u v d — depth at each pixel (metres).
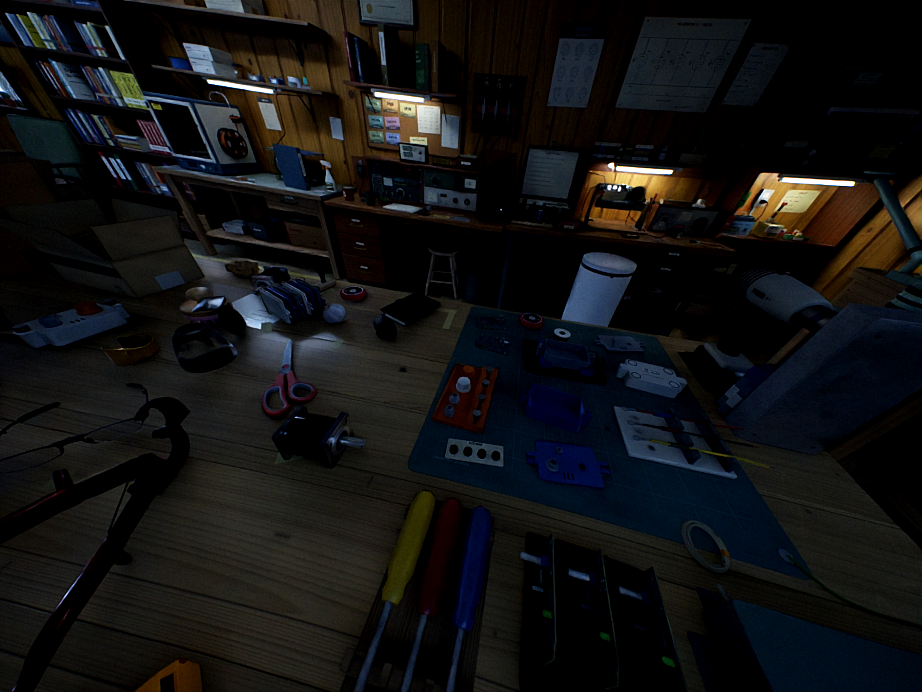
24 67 2.873
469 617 0.258
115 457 0.390
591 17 1.949
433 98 2.335
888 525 0.410
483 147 2.437
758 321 0.552
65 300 0.656
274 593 0.293
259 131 2.753
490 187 2.465
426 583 0.273
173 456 0.373
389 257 2.619
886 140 1.843
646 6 1.886
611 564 0.318
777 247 2.489
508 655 0.272
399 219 2.281
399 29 2.158
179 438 0.386
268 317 0.669
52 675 0.250
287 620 0.279
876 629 0.320
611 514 0.376
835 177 1.929
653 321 2.690
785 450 0.492
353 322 0.684
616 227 2.228
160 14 2.419
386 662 0.238
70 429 0.418
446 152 2.514
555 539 0.348
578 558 0.310
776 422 0.465
